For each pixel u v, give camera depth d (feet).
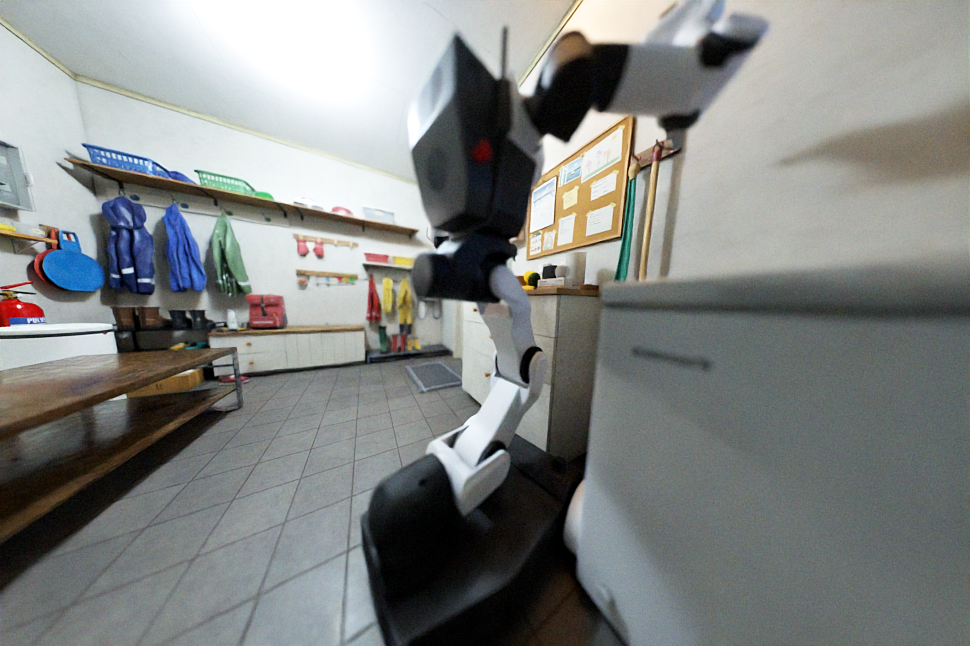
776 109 1.944
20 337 3.316
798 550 0.845
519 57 4.484
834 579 0.781
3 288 3.741
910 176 1.481
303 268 7.650
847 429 0.749
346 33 4.152
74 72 5.014
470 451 2.013
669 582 1.222
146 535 2.134
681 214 2.548
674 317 1.157
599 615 1.660
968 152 1.338
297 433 3.805
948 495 0.621
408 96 5.398
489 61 4.572
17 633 1.502
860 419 0.728
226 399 4.998
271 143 6.861
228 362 6.051
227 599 1.697
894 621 0.693
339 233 8.072
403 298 9.112
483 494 1.798
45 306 4.447
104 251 5.503
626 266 2.955
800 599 0.845
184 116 5.930
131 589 1.741
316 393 5.434
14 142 4.137
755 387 0.923
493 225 1.613
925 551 0.650
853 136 1.647
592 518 1.637
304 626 1.567
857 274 0.718
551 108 1.218
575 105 1.196
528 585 1.662
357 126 6.371
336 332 7.312
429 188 1.642
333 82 5.096
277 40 3.792
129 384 2.541
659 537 1.256
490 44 4.271
